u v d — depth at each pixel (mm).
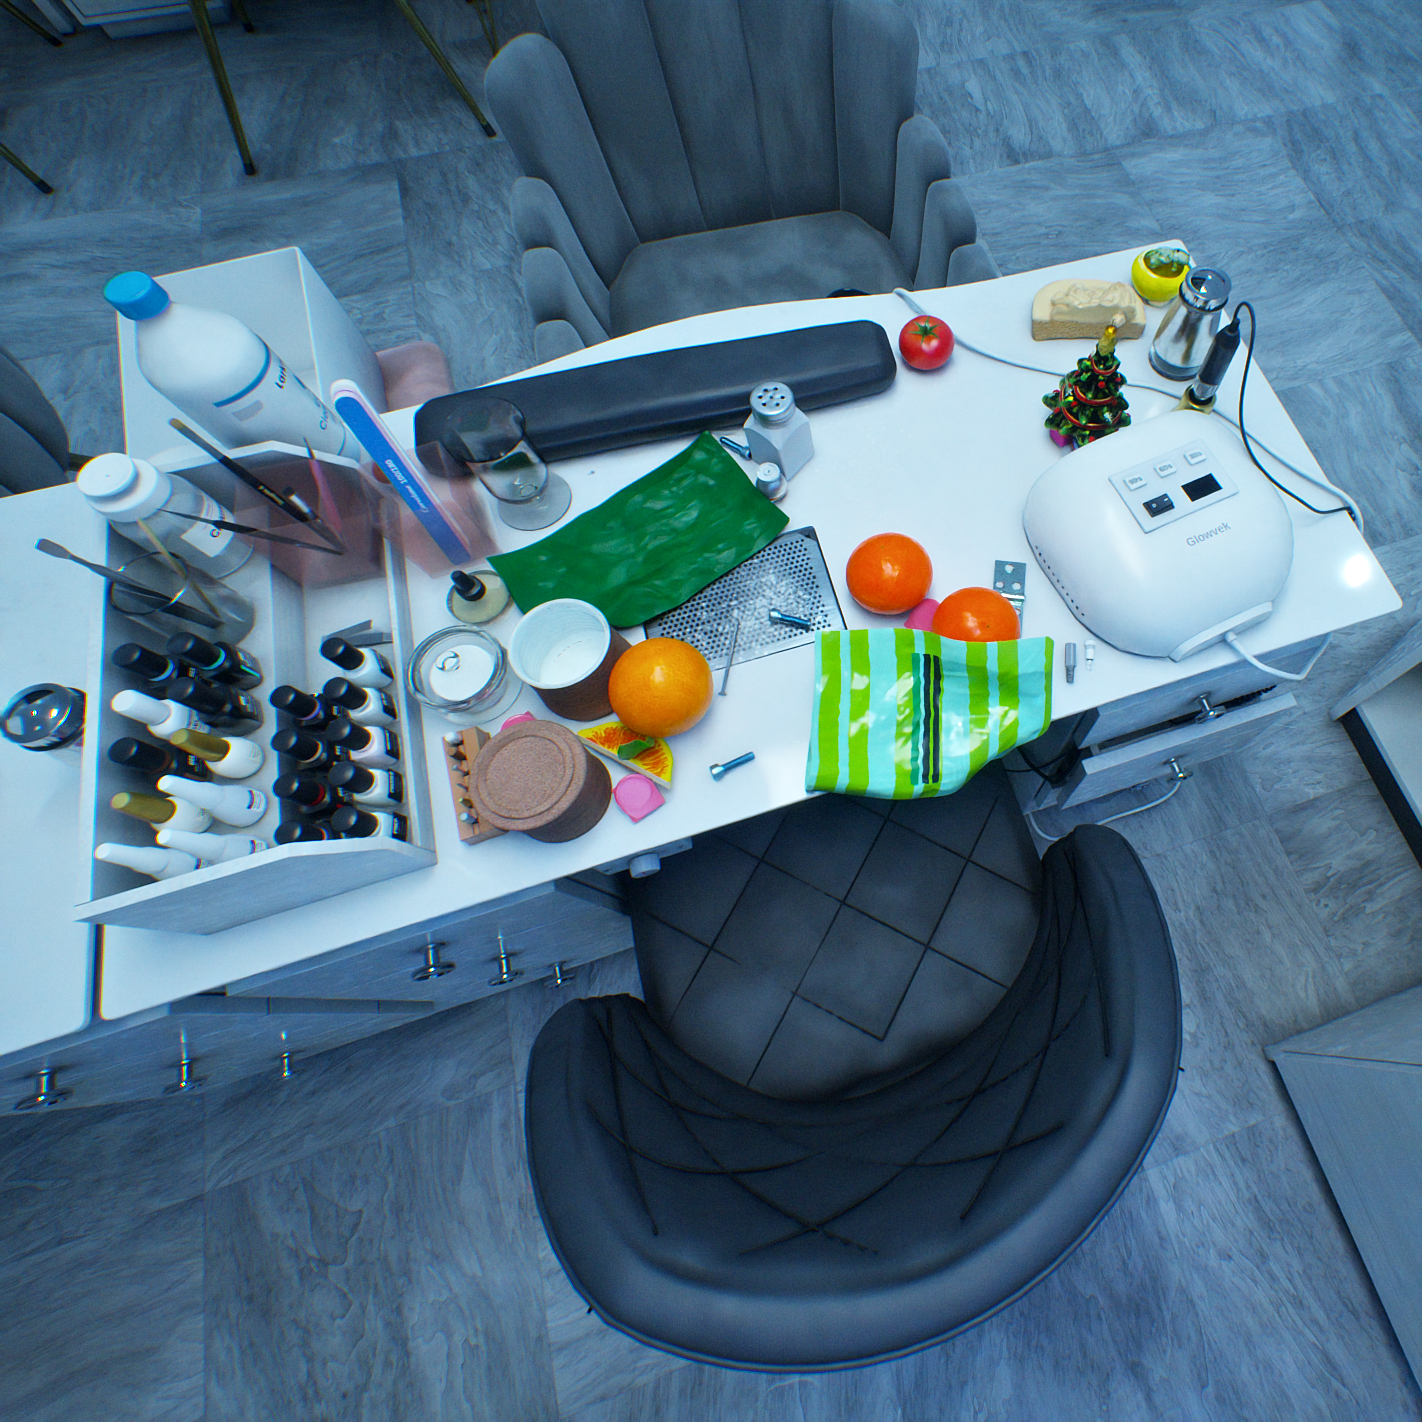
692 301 1335
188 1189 1233
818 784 729
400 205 2033
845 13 1203
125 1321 1169
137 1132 1258
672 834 729
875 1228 592
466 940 864
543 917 885
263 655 720
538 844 720
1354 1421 1186
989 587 839
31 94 2129
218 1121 1268
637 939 985
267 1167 1248
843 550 849
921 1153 703
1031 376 949
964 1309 534
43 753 732
